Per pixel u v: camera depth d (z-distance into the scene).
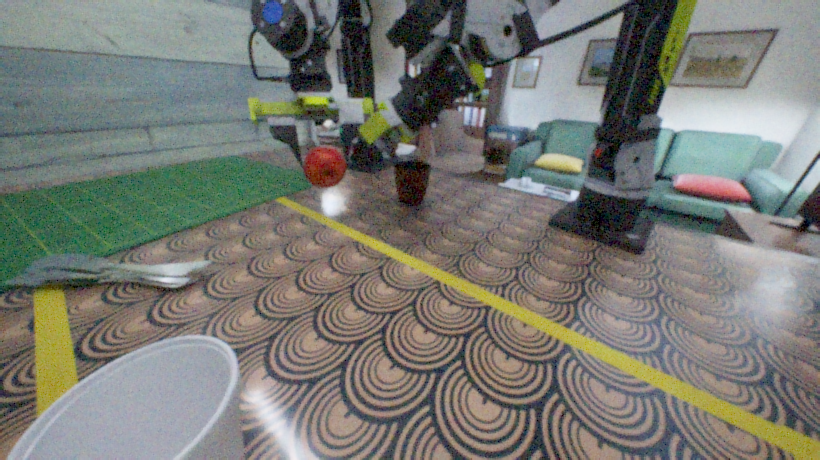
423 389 0.221
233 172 0.731
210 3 0.760
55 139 0.626
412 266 0.373
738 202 1.920
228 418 0.126
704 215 1.942
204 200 0.552
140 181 0.643
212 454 0.123
